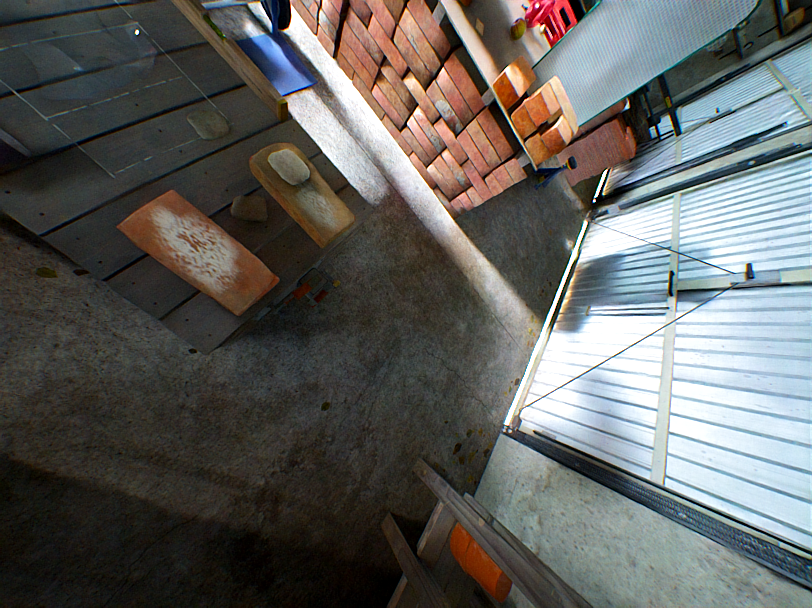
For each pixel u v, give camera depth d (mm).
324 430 943
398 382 1142
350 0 908
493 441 1446
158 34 446
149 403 692
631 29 712
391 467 1077
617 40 744
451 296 1386
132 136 414
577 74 856
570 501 1031
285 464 860
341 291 1040
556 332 1834
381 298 1141
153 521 669
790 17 2329
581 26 768
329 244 586
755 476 785
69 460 600
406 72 1004
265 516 811
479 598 940
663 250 1702
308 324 954
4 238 579
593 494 997
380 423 1071
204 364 770
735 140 1965
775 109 1913
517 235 1827
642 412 1129
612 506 933
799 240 1169
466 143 1065
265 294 498
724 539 693
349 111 1156
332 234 528
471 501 1233
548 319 1939
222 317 458
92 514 610
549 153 896
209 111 472
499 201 1749
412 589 767
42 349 596
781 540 627
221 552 740
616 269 1852
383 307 1142
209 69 487
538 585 591
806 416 785
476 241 1558
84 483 609
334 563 909
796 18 2311
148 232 369
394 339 1155
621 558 824
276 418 861
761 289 1141
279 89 981
